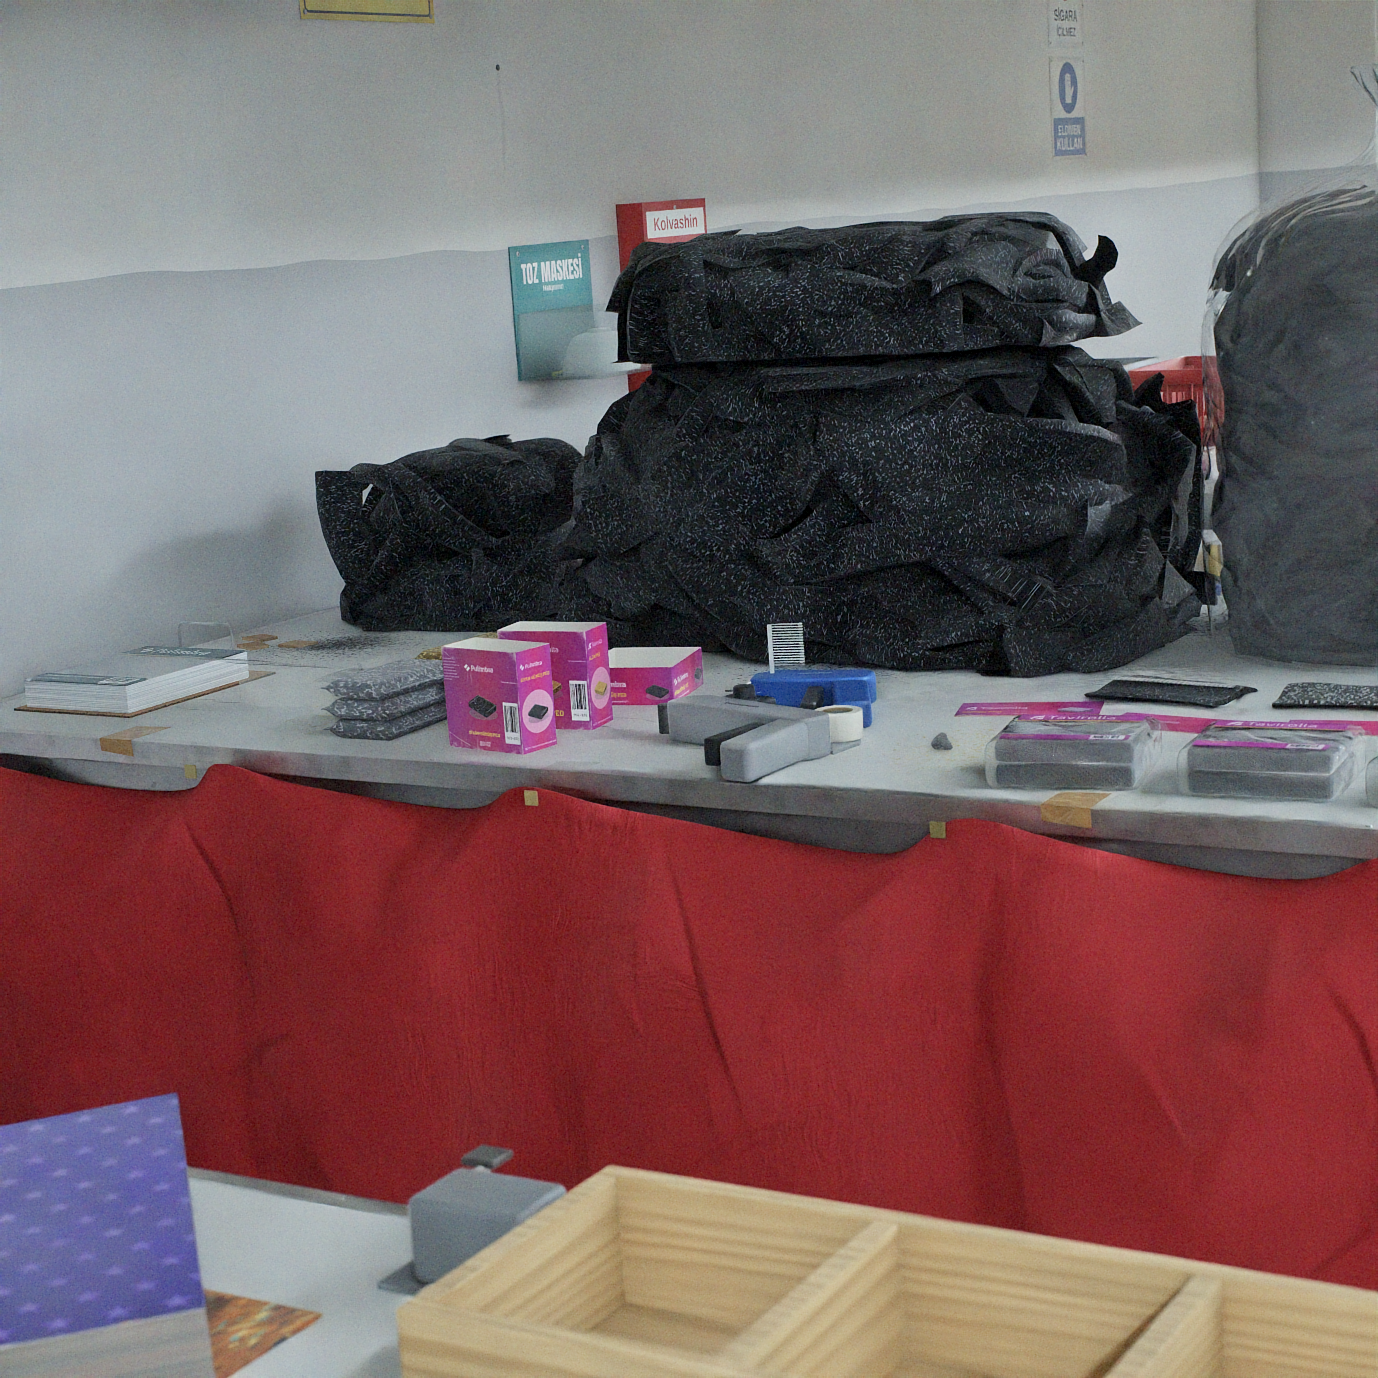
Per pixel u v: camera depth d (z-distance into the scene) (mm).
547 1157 2448
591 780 2355
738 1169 2268
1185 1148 2036
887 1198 2227
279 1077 2554
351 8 3485
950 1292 1125
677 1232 1195
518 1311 1139
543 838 2364
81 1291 1168
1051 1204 2129
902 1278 1136
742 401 2819
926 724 2468
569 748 2467
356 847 2484
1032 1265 1101
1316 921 1990
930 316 2740
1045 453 2702
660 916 2297
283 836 2508
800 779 2277
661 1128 2320
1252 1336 1055
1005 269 2743
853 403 2760
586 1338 1039
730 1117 2262
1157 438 2859
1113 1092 2067
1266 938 2016
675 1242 1196
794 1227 1160
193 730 2673
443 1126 2449
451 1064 2434
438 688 2617
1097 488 2733
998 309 2730
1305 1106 2006
